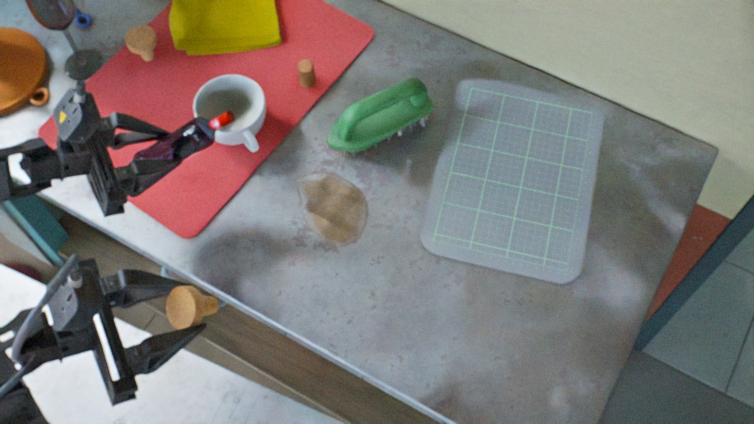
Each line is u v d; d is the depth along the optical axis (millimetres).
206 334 1634
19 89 1183
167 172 1003
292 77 1208
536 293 1049
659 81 1111
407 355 1012
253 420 1095
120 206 951
